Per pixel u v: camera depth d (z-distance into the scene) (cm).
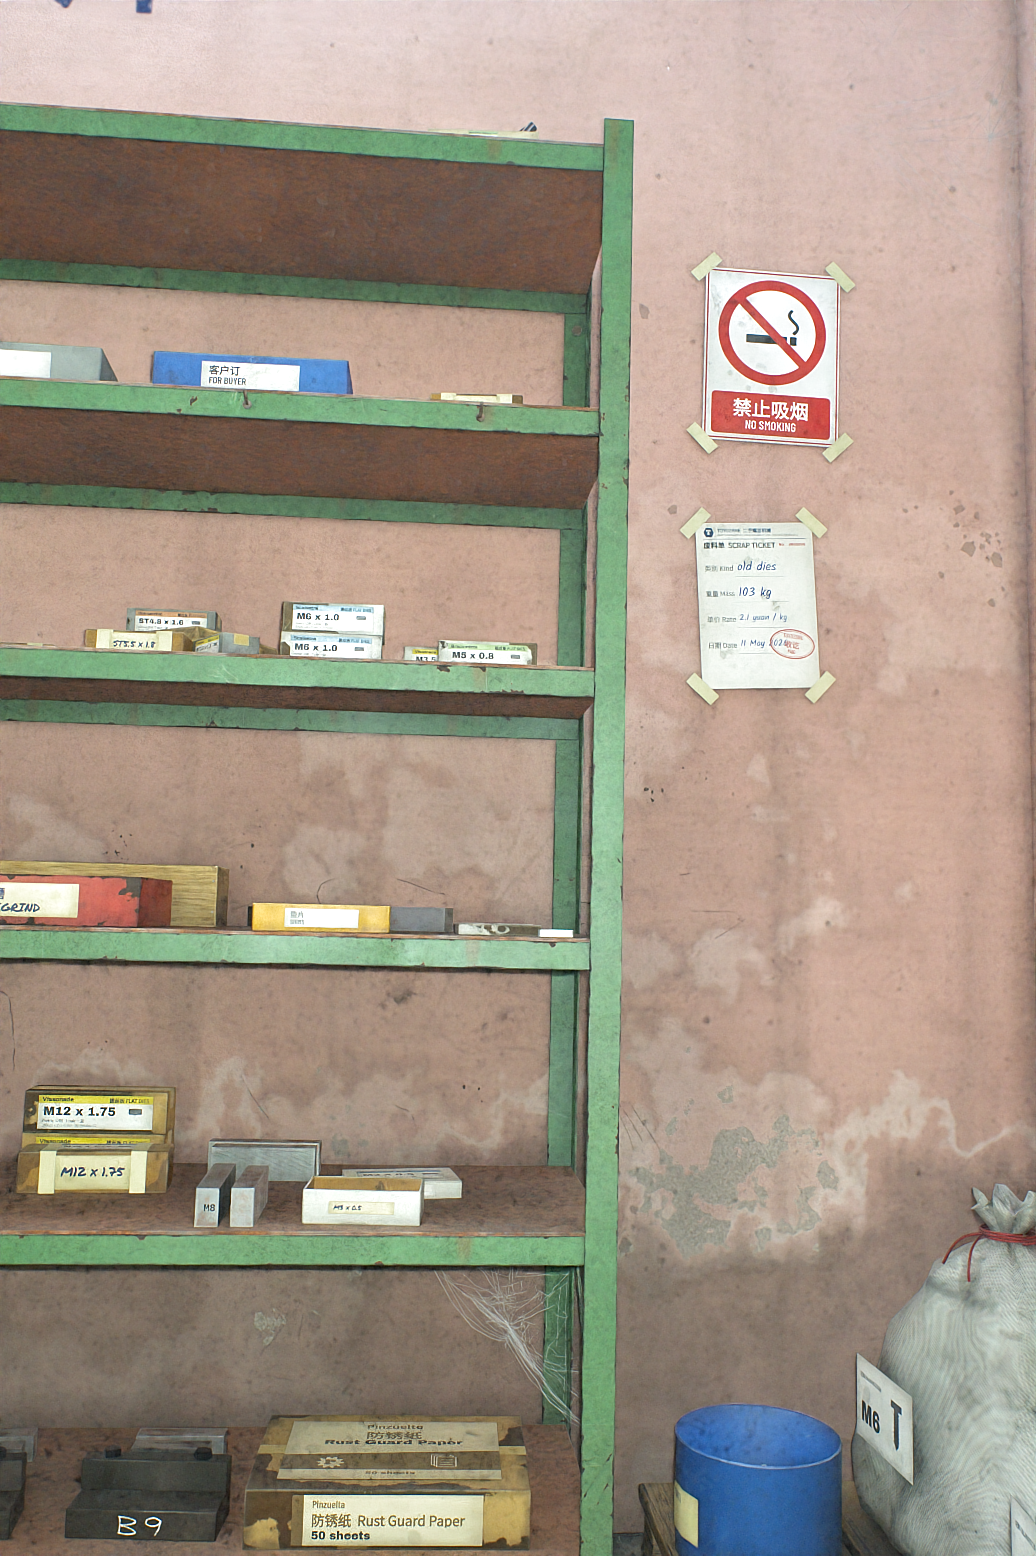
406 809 182.5
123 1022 176.3
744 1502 145.7
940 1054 185.0
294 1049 177.7
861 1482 159.9
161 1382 171.7
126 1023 176.3
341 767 182.4
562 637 186.5
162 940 141.0
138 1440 158.7
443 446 164.3
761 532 190.7
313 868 180.6
